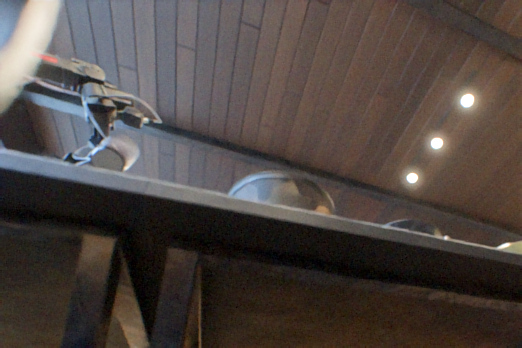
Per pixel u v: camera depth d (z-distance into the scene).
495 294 0.594
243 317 0.664
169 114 2.344
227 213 0.435
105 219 0.439
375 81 2.196
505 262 0.536
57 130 2.424
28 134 2.357
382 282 0.532
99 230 0.437
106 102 0.746
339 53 2.058
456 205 3.105
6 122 2.128
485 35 1.908
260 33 1.964
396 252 0.509
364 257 0.517
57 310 0.625
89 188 0.398
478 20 1.849
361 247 0.497
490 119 2.428
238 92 2.233
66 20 1.891
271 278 0.557
